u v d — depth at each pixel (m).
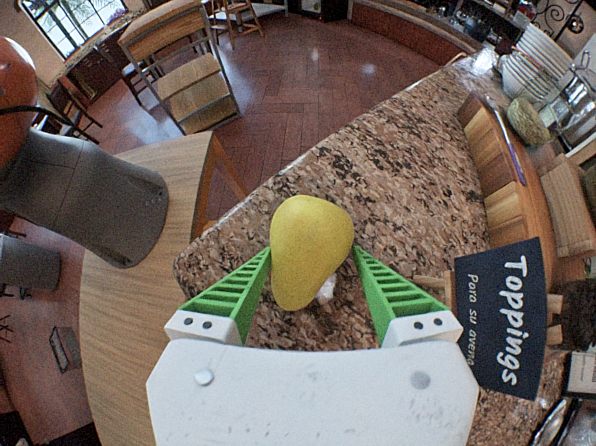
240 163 1.318
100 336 0.267
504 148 0.150
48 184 0.135
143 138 1.531
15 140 0.063
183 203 0.350
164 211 0.337
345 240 0.129
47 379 0.702
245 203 0.204
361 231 0.187
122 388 0.230
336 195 0.200
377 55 1.766
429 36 1.521
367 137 0.222
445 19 1.298
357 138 0.222
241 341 0.080
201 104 1.223
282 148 1.335
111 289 0.301
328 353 0.052
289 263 0.131
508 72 0.223
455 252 0.172
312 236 0.121
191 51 2.144
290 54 1.803
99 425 0.179
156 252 0.322
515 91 0.237
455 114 0.237
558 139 0.224
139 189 0.287
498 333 0.068
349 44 1.870
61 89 0.948
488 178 0.178
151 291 0.299
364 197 0.198
